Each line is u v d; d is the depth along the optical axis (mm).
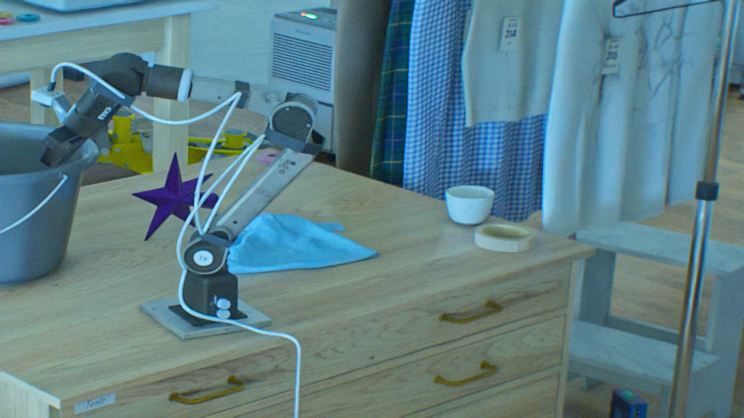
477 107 3666
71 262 3240
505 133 3855
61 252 3159
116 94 2831
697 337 4578
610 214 3608
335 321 2992
